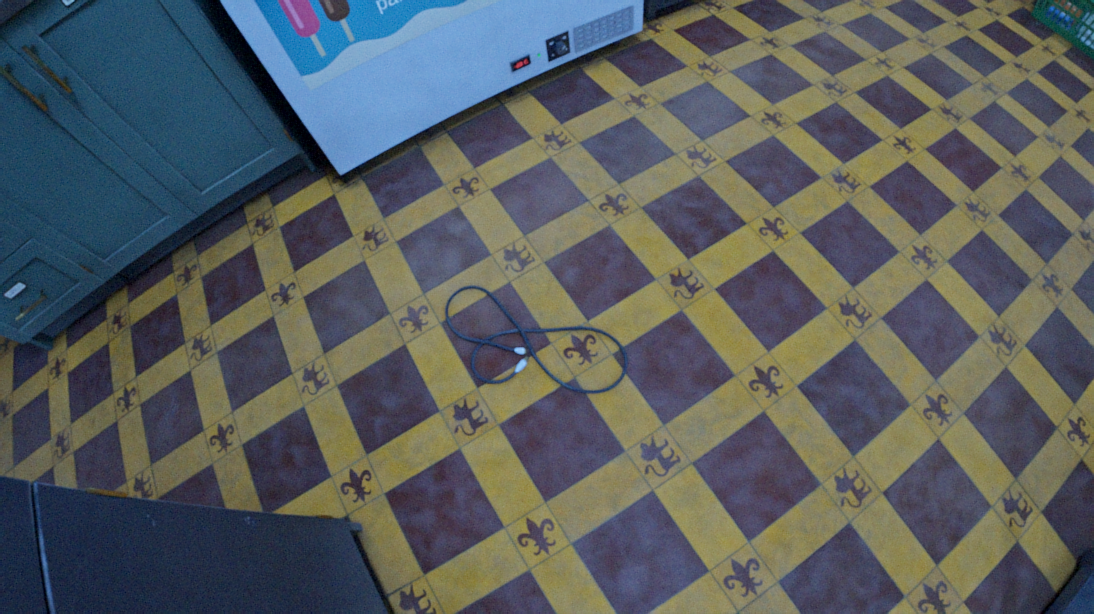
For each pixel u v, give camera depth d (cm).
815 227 117.9
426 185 134.2
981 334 101.7
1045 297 103.7
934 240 113.5
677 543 90.3
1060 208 114.7
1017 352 98.6
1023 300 104.0
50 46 71.6
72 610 28.8
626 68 149.0
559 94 145.8
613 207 125.2
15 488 29.6
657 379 104.9
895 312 106.2
